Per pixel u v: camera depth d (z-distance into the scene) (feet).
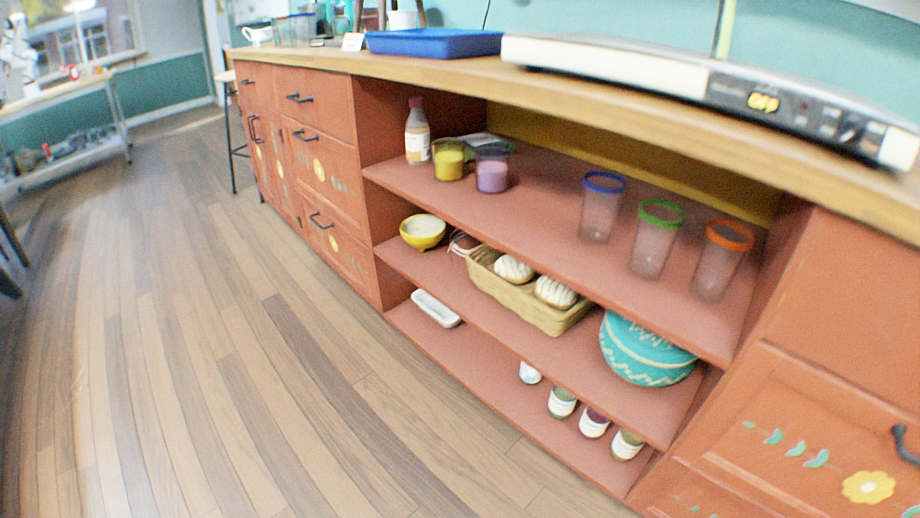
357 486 2.552
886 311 0.827
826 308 0.994
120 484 2.071
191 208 6.377
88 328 3.510
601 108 1.332
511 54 1.716
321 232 4.410
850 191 0.809
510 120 3.679
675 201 2.624
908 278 0.752
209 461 2.506
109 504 1.883
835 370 1.005
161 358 3.365
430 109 3.295
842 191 0.827
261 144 5.075
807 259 1.009
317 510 2.330
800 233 1.052
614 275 1.876
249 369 3.439
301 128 3.648
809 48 1.721
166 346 3.523
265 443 2.765
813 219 0.965
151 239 5.396
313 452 2.763
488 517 2.391
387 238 3.508
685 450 1.658
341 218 3.679
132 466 2.252
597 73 1.458
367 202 3.179
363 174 3.010
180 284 4.476
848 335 0.947
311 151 3.727
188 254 5.092
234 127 11.217
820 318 1.018
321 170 3.696
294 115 3.675
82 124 11.021
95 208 6.346
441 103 3.361
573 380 2.211
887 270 0.804
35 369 2.750
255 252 5.230
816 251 0.979
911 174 0.903
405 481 2.625
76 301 3.878
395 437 2.970
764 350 1.214
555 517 2.377
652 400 2.048
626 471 2.393
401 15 2.828
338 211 3.697
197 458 2.501
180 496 2.166
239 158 8.653
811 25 1.654
